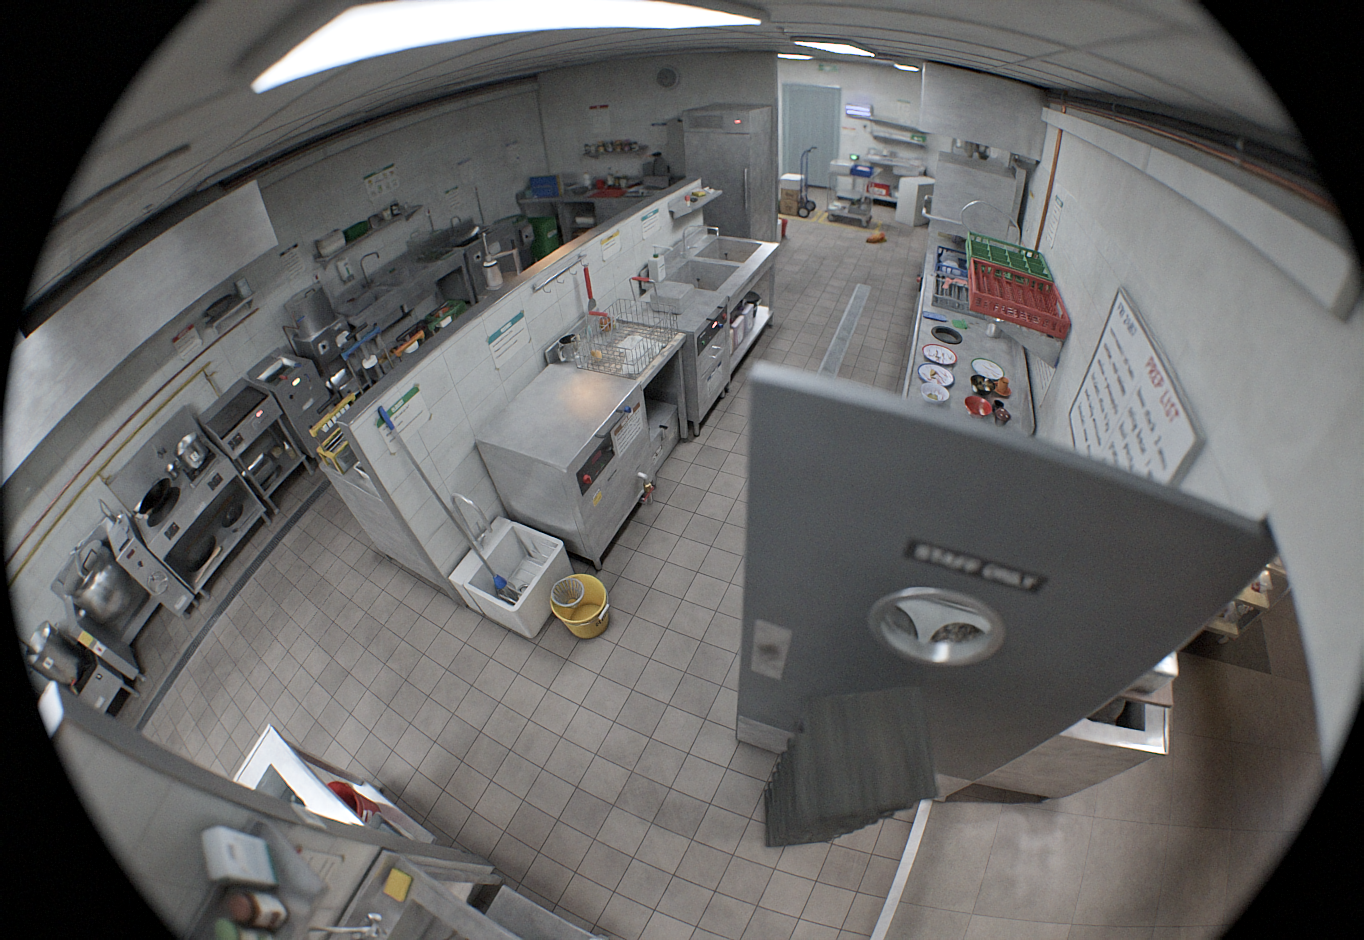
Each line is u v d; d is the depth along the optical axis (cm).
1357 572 27.7
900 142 730.2
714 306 335.4
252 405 307.8
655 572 301.9
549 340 297.5
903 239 669.8
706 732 234.3
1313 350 40.7
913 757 99.7
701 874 183.8
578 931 149.9
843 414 79.2
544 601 273.8
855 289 543.6
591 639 272.6
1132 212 120.5
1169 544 63.4
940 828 187.0
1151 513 62.2
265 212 234.8
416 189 451.3
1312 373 41.2
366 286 436.3
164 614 268.1
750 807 206.1
